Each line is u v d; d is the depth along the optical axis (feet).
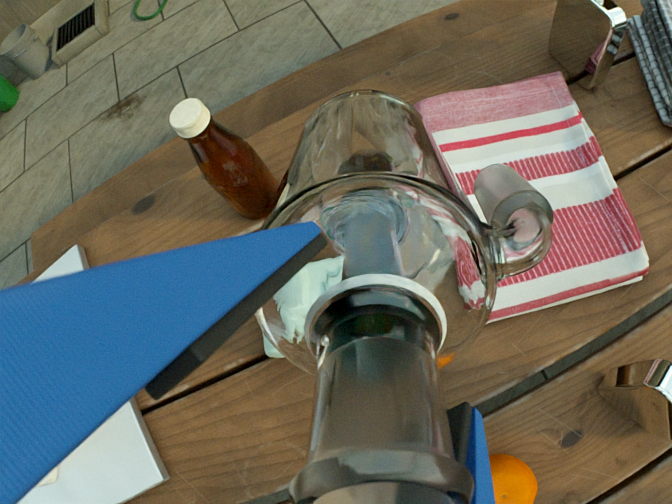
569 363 3.231
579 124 1.217
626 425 0.979
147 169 2.955
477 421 0.206
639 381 0.763
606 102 1.274
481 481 0.168
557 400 1.049
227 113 2.940
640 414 0.866
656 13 1.109
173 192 1.539
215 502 1.160
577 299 1.117
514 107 1.301
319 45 4.869
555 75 1.256
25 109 6.127
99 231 1.573
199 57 5.302
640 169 1.181
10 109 6.264
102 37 6.171
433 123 1.323
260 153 1.501
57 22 6.439
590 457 0.979
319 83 2.839
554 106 1.265
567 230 1.141
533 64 1.380
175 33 5.634
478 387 1.111
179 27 5.664
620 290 1.093
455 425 0.202
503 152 1.267
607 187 1.133
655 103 1.209
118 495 1.175
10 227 5.245
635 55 1.345
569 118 1.233
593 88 1.301
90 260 1.540
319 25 4.991
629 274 1.047
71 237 2.946
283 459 1.162
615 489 0.957
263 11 5.329
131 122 5.207
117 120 5.298
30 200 5.290
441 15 2.823
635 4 1.374
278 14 5.238
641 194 1.156
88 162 5.182
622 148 1.214
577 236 1.130
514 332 1.133
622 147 1.215
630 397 0.830
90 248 1.559
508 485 0.868
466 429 0.197
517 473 0.879
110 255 1.522
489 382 1.108
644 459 0.935
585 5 1.042
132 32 5.961
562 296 1.082
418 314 0.193
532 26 1.434
